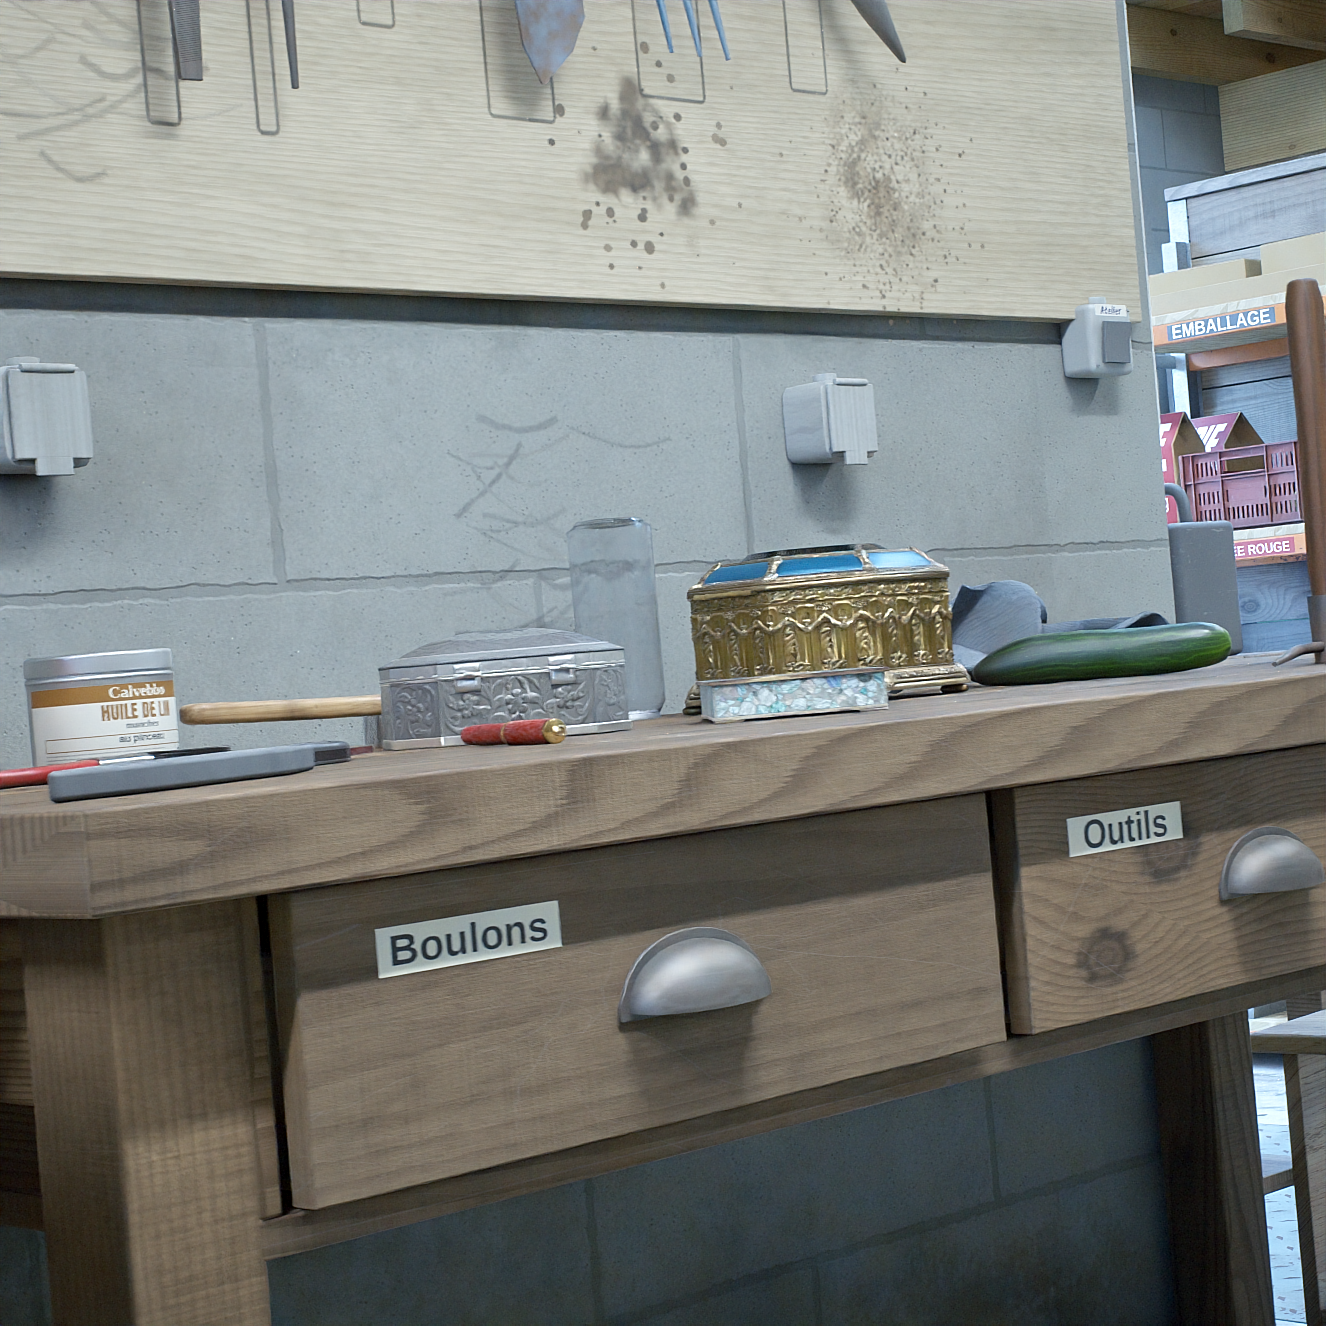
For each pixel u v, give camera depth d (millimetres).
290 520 2042
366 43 2090
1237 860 1701
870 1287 2427
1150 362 2797
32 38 1889
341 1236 1245
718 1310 2297
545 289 2201
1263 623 6321
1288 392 6236
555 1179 1335
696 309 2351
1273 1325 2694
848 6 2475
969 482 2588
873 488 2494
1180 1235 2690
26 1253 1855
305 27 2051
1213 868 1691
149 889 1140
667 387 2321
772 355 2413
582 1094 1324
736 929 1403
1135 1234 2693
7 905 1167
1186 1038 2670
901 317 2535
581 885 1331
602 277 2245
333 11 2070
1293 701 1728
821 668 2039
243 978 1217
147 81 1952
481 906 1287
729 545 2361
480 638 1746
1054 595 2667
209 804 1163
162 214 1953
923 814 1508
